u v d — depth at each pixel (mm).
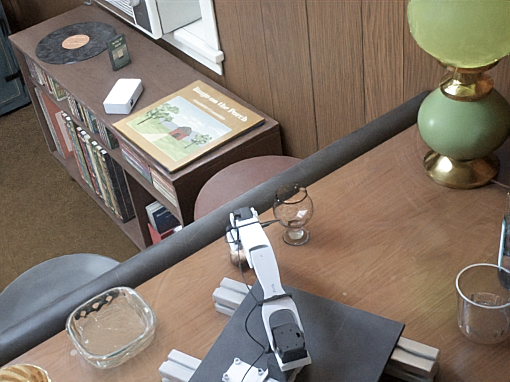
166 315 1188
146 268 1259
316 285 1182
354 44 1652
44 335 1191
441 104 1238
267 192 1351
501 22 1071
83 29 2746
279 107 2070
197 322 1165
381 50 1583
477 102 1211
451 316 1091
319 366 1008
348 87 1746
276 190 1355
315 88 1869
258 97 2149
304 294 1111
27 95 3722
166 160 1998
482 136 1212
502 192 1273
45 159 3371
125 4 2401
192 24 2377
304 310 1087
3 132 3618
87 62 2546
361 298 1146
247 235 1057
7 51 3557
